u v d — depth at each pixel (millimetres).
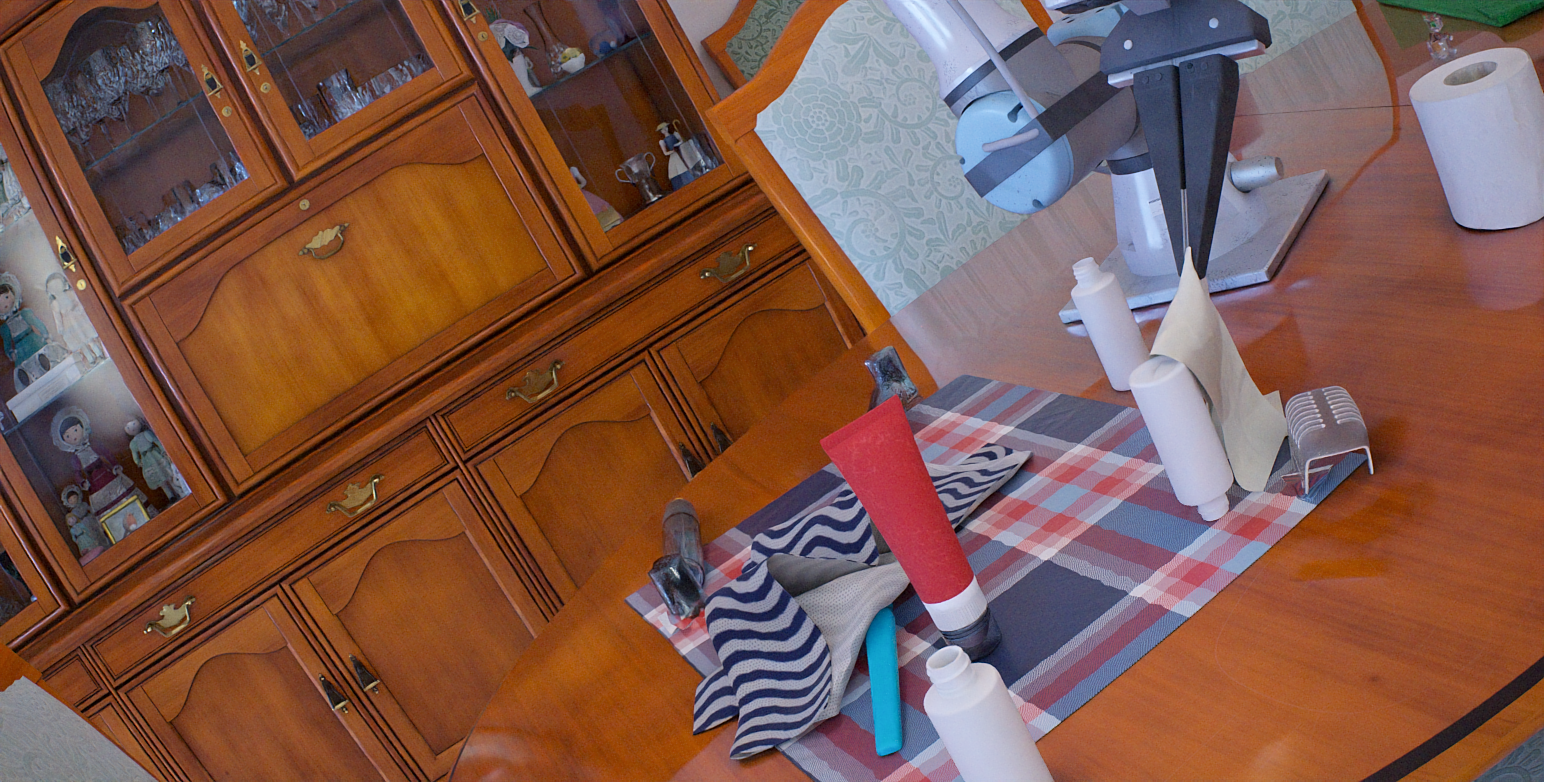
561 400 2475
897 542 665
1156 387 654
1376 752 463
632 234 2578
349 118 2370
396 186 2421
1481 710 445
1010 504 829
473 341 2495
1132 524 729
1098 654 634
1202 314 668
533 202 2505
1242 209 989
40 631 2260
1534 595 478
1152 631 626
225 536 2239
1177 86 698
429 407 2342
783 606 746
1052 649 659
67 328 2496
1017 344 1079
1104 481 792
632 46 2850
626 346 2484
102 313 2248
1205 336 667
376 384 2443
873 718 671
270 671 2326
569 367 2452
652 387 2509
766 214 2545
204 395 2333
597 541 2513
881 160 1528
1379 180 986
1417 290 787
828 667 724
